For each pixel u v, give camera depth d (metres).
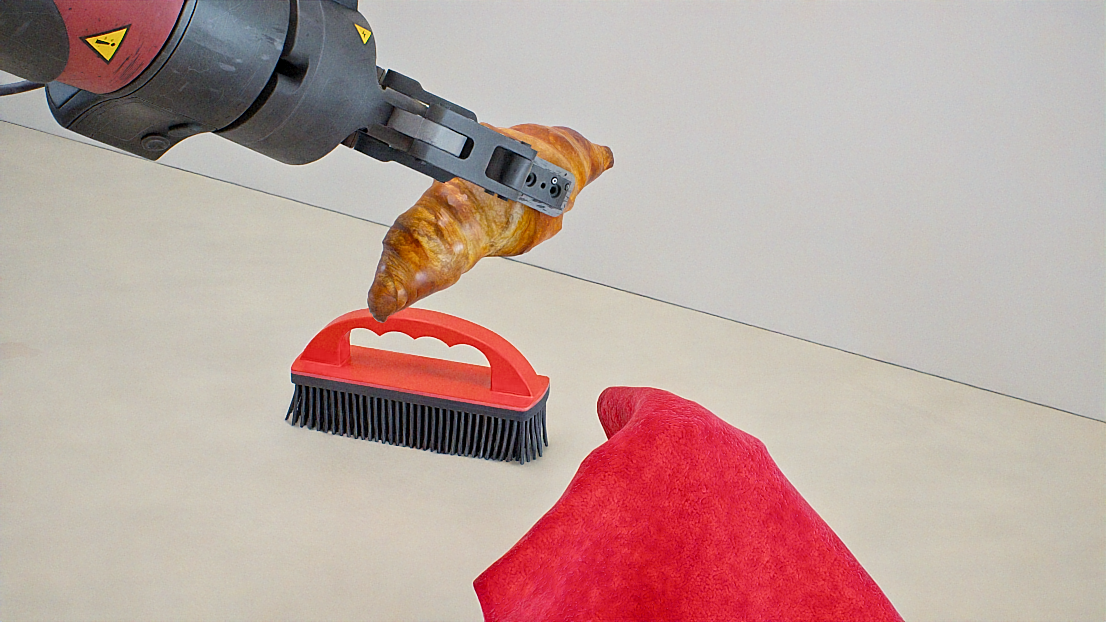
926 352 1.472
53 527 1.279
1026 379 1.436
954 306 1.448
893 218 1.452
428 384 1.360
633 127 1.543
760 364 1.488
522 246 1.040
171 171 1.806
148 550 1.257
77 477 1.334
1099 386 1.409
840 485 1.336
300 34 0.931
